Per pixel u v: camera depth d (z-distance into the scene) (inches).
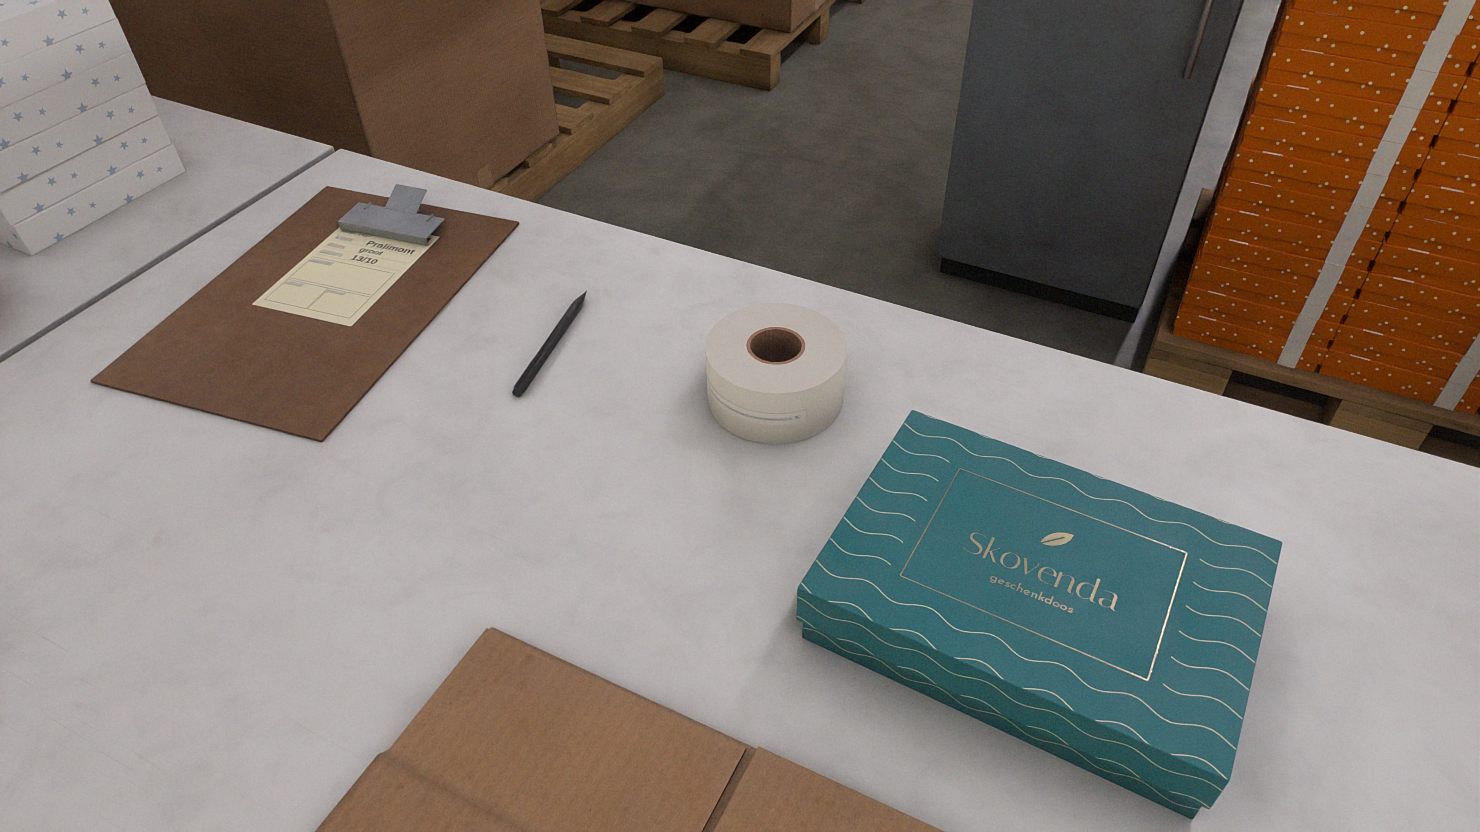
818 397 29.53
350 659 24.97
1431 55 55.22
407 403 31.84
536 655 24.67
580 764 22.57
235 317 35.00
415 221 38.68
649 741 22.97
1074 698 21.58
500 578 26.76
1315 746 23.03
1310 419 73.57
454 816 21.73
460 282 36.39
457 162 86.64
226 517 28.43
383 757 22.76
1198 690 21.70
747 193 99.00
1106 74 69.83
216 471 29.75
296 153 43.69
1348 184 61.31
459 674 24.30
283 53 74.60
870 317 34.84
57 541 27.84
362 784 22.29
